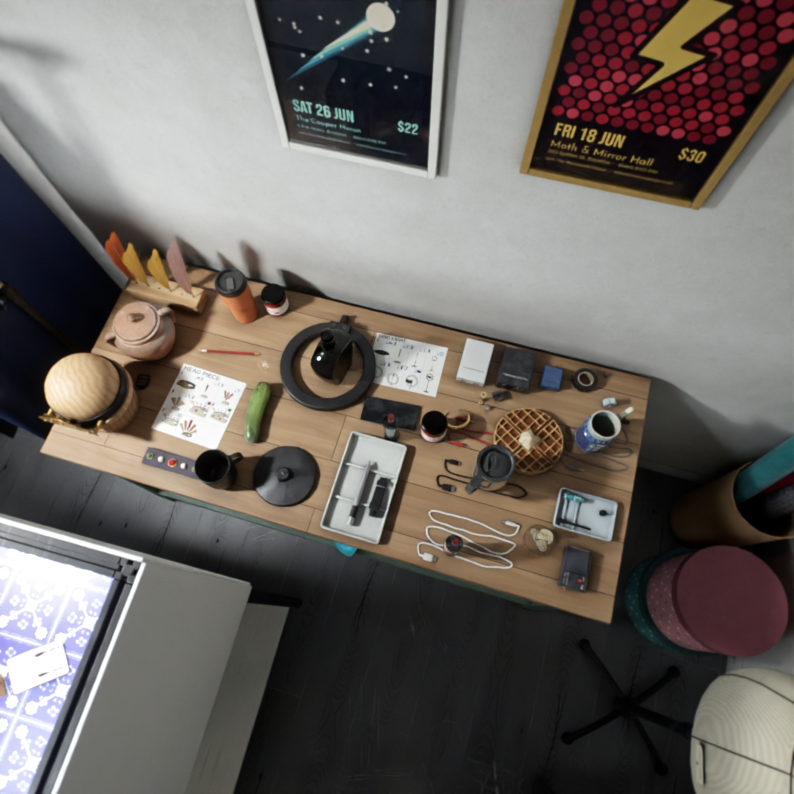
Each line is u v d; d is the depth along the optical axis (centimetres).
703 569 173.2
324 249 149.8
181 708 107.4
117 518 226.7
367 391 159.1
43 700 128.6
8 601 135.9
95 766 79.0
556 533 144.7
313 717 201.1
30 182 161.6
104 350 166.2
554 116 93.1
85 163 145.2
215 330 167.1
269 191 133.9
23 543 81.7
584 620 208.5
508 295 144.8
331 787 193.9
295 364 162.6
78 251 170.4
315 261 156.5
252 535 222.7
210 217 151.4
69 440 157.4
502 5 80.1
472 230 125.8
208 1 92.8
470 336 163.6
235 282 152.8
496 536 145.0
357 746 197.7
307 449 154.2
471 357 158.4
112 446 156.4
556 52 82.3
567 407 155.6
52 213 158.8
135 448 156.0
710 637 167.0
